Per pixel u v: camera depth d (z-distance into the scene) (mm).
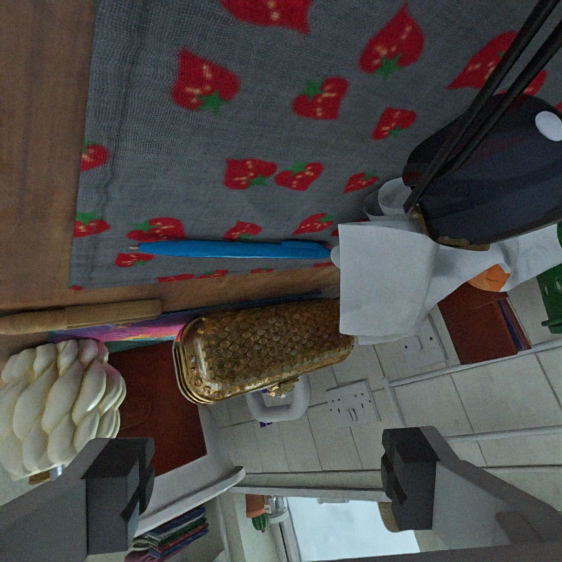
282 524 1237
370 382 774
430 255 184
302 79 115
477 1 109
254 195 172
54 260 175
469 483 80
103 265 193
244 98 115
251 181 160
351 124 145
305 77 115
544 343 492
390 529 750
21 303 207
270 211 195
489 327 358
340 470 849
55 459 253
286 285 352
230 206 175
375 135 157
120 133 112
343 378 835
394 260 193
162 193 148
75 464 81
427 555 54
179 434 374
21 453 253
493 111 108
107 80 96
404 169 169
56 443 252
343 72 118
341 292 208
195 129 121
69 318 228
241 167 148
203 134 124
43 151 112
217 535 1347
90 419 269
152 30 88
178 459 363
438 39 118
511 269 240
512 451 558
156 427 365
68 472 79
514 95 100
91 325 243
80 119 106
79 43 86
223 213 180
